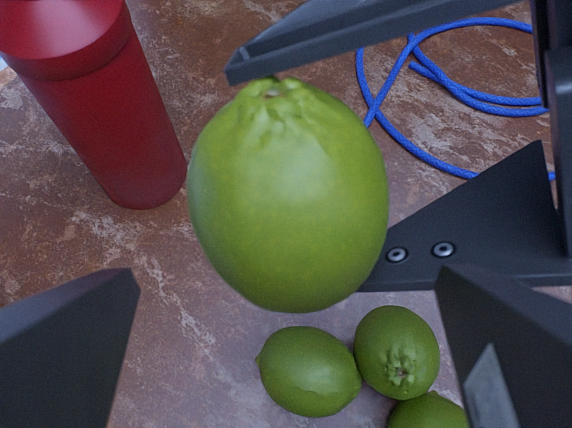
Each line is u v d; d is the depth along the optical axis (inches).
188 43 19.88
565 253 5.05
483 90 18.35
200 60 19.42
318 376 11.40
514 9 20.36
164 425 13.16
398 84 18.59
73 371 3.15
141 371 13.83
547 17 5.27
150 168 14.40
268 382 11.84
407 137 17.42
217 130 4.47
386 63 19.11
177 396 13.49
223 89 18.68
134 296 4.35
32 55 9.76
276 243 4.23
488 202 6.23
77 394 3.20
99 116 11.71
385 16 3.89
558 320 2.57
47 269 15.36
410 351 11.39
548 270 4.96
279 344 11.90
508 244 5.47
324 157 4.15
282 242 4.22
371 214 4.52
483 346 3.27
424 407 11.44
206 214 4.50
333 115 4.46
